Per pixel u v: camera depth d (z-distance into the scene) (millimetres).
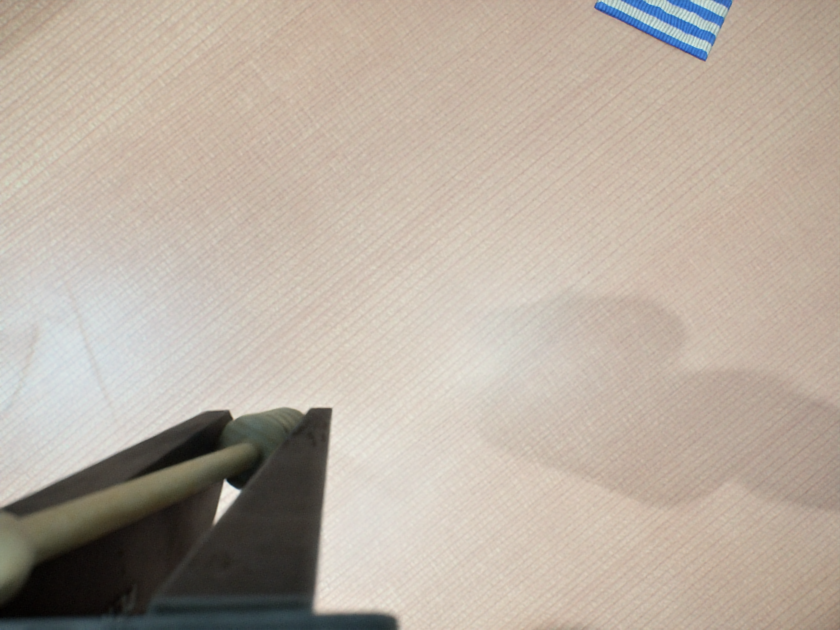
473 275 335
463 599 341
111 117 322
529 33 333
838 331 348
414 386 336
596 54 335
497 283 336
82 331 325
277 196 328
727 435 346
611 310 340
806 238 345
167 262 326
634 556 346
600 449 343
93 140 322
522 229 336
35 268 323
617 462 343
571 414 341
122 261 325
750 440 347
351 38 328
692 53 335
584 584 345
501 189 335
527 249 337
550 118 335
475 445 339
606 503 344
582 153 337
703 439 346
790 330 346
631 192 339
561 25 334
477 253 335
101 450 328
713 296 343
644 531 346
